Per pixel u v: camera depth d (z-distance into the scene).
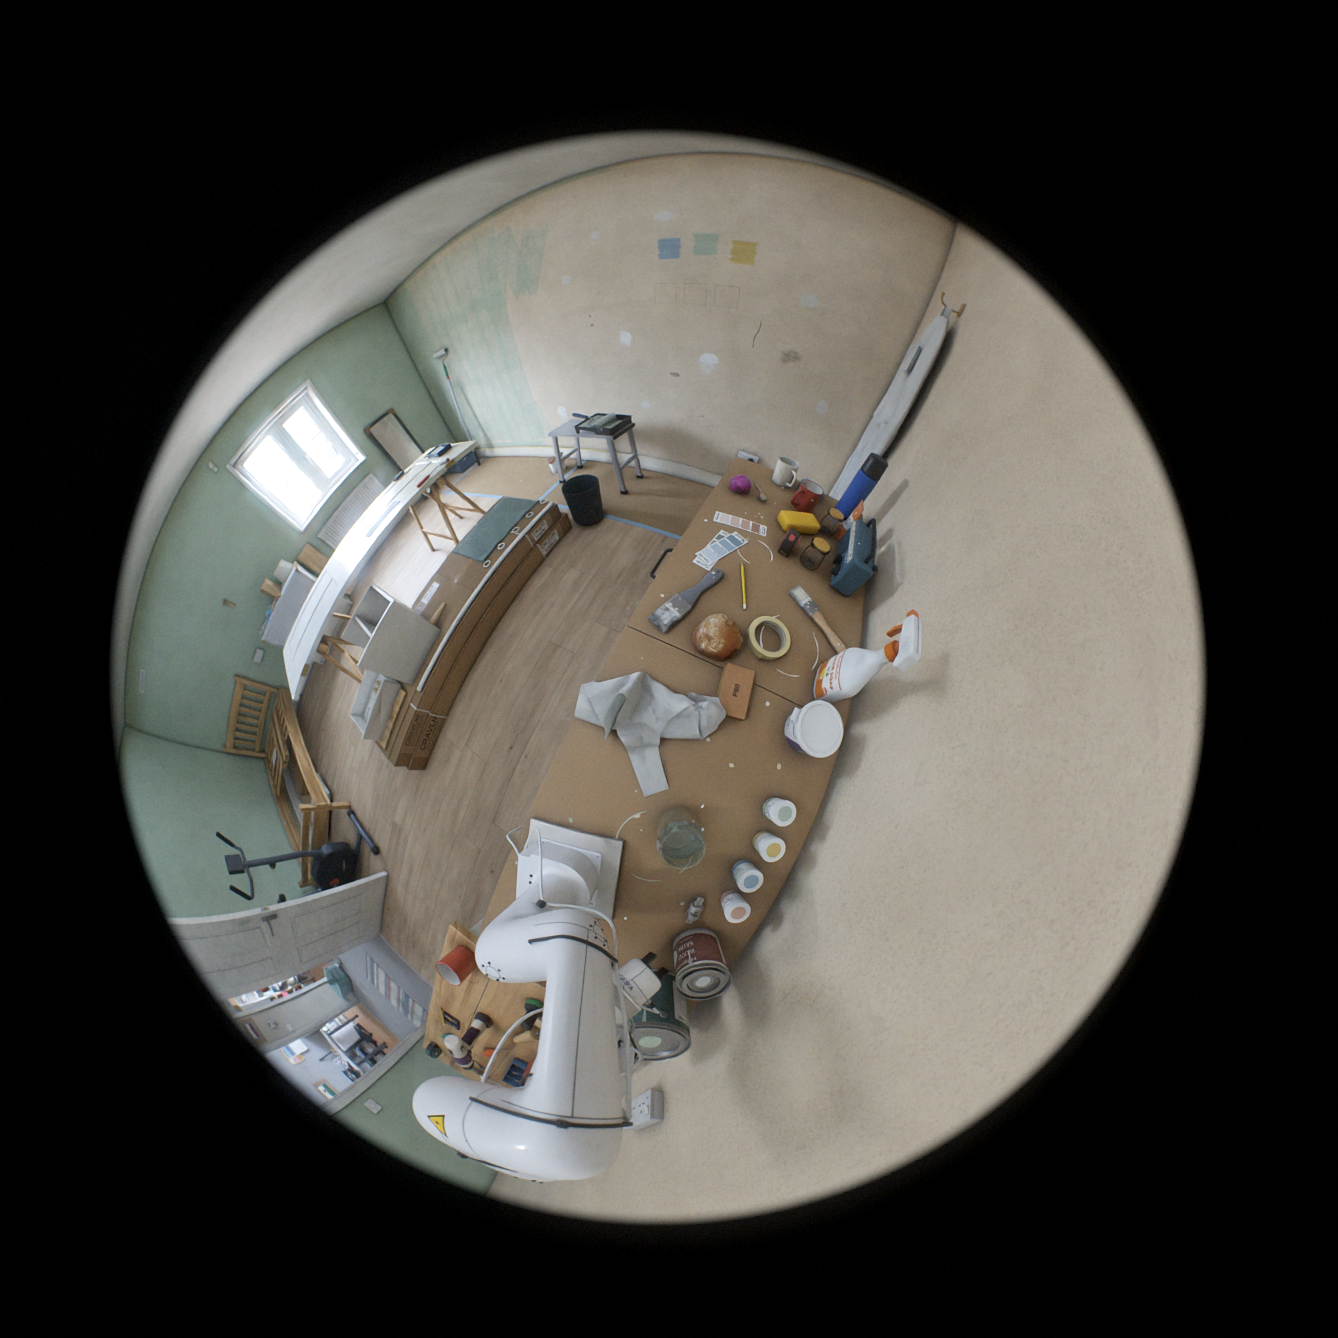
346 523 1.203
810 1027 0.115
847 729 0.507
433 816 1.073
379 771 1.123
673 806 0.452
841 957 0.183
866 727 0.441
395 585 1.553
